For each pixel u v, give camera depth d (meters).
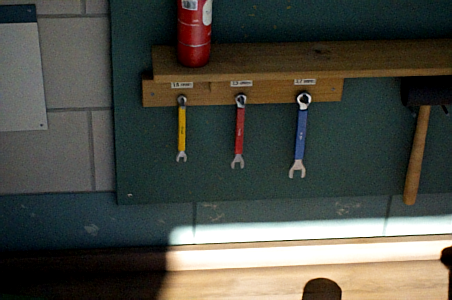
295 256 2.507
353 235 2.524
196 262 2.490
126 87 2.182
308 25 2.130
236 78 2.061
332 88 2.191
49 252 2.453
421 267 2.535
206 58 2.064
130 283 2.466
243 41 2.140
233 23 2.112
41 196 2.366
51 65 2.160
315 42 2.149
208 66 2.071
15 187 2.344
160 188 2.354
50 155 2.299
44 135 2.265
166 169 2.323
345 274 2.509
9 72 2.157
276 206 2.446
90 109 2.235
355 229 2.512
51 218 2.408
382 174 2.387
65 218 2.412
